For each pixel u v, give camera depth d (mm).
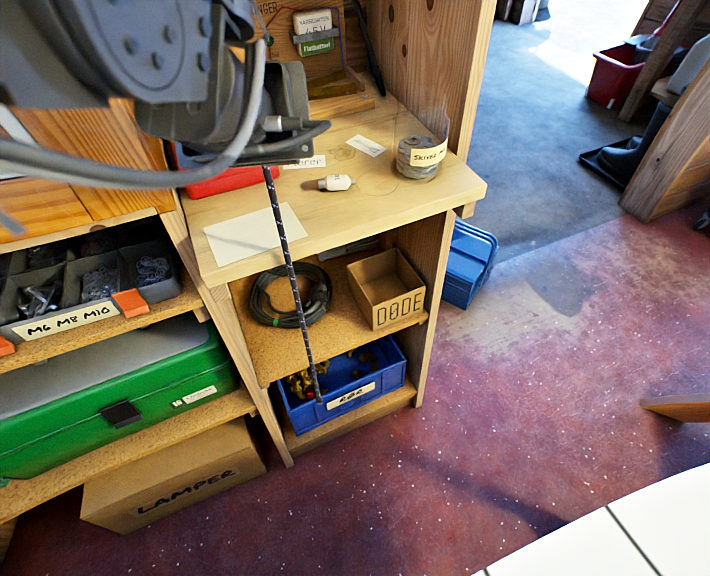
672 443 1223
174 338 773
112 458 827
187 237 530
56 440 757
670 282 1606
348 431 1251
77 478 807
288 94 309
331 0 691
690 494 452
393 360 1211
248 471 1132
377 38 738
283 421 1170
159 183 160
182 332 782
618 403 1298
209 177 183
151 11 162
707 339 1443
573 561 412
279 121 298
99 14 140
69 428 743
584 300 1559
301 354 874
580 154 2126
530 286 1608
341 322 924
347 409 1171
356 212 544
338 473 1182
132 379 732
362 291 870
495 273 1655
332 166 613
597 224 1827
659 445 1218
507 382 1350
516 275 1646
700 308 1526
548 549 417
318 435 1142
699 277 1620
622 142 2203
